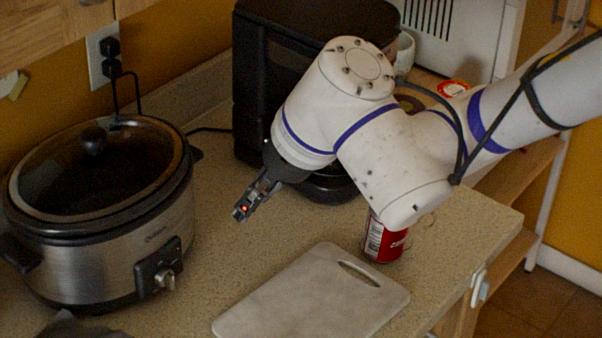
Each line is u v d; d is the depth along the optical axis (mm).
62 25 865
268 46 1348
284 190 1478
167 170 1207
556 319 2489
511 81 982
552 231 2591
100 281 1174
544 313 2508
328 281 1297
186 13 1516
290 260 1343
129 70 1461
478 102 1031
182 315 1241
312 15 1329
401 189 994
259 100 1421
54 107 1354
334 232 1398
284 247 1366
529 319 2488
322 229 1403
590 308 2527
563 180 2476
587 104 890
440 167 1017
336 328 1222
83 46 1349
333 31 1290
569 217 2523
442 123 1046
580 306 2533
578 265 2568
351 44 1048
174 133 1279
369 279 1316
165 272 1220
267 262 1337
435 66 1882
